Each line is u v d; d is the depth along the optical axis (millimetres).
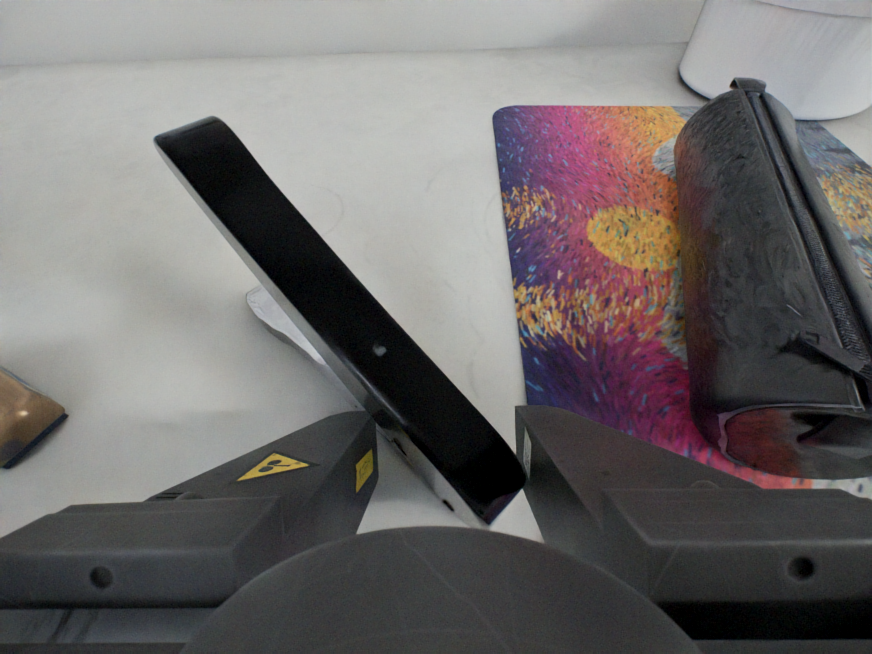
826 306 124
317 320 101
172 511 53
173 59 410
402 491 141
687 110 321
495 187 258
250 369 174
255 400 164
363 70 383
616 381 166
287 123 316
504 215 237
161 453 151
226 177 106
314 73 379
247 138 302
